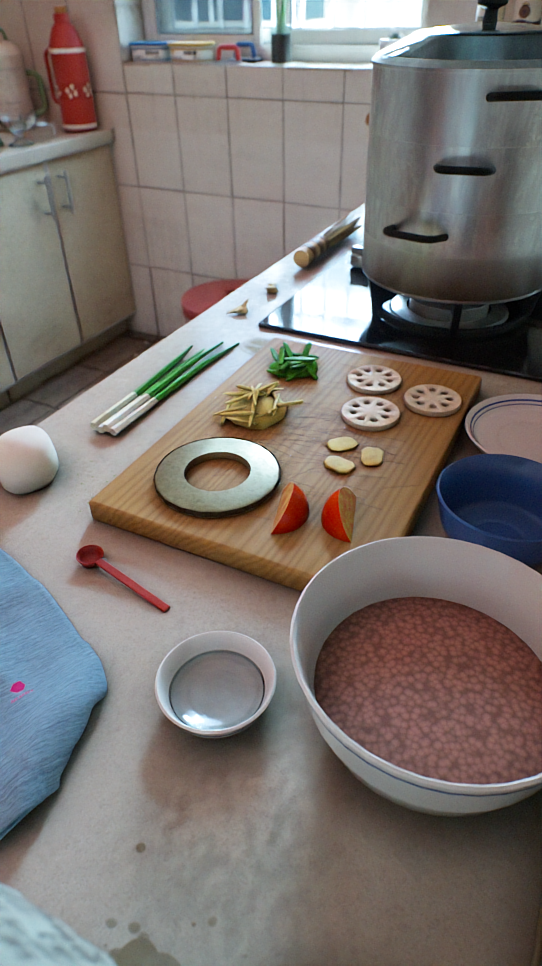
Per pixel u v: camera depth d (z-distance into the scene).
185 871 0.353
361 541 0.529
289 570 0.506
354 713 0.389
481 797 0.314
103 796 0.387
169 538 0.553
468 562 0.446
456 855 0.357
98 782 0.394
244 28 2.084
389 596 0.463
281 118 2.044
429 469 0.605
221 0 2.071
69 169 2.234
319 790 0.387
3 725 0.418
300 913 0.336
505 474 0.567
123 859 0.359
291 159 2.101
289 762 0.402
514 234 0.757
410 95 0.709
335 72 1.899
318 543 0.528
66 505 0.610
